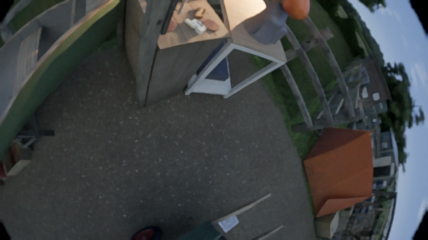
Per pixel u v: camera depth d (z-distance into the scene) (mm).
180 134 1506
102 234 941
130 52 1137
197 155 1538
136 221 1143
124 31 1100
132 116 1337
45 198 708
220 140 1675
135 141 1307
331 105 2601
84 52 619
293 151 2171
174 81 1147
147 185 1276
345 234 3461
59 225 704
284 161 2047
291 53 1709
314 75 1549
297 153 2212
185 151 1495
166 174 1374
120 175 1188
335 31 6319
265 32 824
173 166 1417
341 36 7084
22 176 565
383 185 4753
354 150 1681
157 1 338
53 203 753
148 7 373
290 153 2133
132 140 1300
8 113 219
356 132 1792
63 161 937
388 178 4381
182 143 1498
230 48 857
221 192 1566
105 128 1204
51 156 871
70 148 1001
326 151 2009
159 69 811
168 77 1003
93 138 1134
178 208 1347
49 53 351
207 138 1617
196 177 1489
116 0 518
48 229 584
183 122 1541
